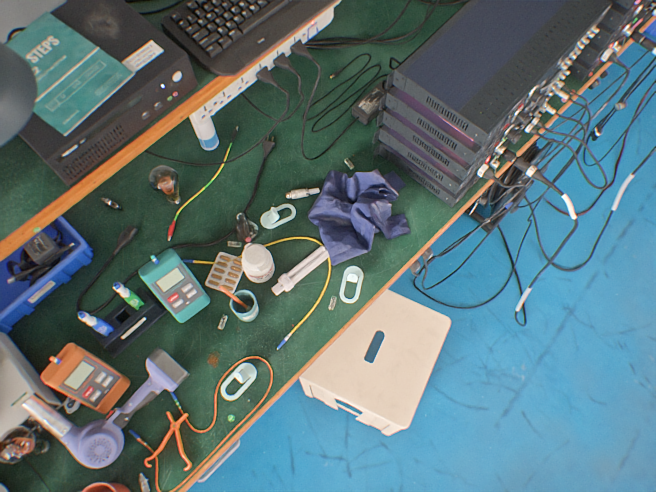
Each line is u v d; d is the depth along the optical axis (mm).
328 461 1754
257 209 1315
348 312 1220
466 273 1993
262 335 1200
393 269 1258
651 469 1744
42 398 1050
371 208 1201
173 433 1124
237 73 988
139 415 1137
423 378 1415
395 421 1375
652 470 1743
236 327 1207
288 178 1347
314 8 1039
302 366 1175
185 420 1133
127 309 1159
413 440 1777
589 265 2004
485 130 1040
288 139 1389
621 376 1854
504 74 1089
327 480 1733
